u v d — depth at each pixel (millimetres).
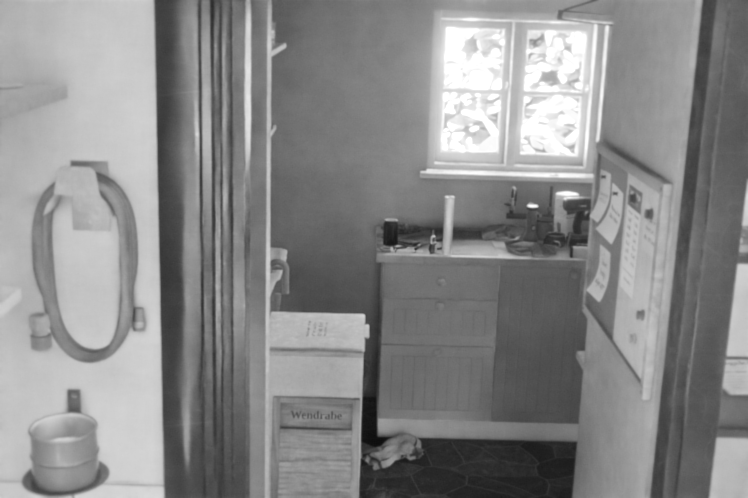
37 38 1588
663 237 1787
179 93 1593
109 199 1585
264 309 2774
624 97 2112
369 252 4929
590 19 3218
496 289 4425
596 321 2239
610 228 2133
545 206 4882
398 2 4647
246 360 1724
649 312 1829
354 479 3640
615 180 2139
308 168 4828
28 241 1666
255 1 2577
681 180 1742
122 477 1769
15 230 1662
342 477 3653
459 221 4896
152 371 1722
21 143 1627
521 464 4417
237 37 1579
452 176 4792
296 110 4761
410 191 4858
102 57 1596
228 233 1647
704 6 1626
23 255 1672
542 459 4472
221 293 1675
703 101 1618
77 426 1723
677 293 1722
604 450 2196
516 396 4546
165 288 1670
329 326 3856
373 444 4567
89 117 1618
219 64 1587
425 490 4156
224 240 1650
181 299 1674
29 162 1635
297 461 3648
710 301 1680
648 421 1872
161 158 1619
